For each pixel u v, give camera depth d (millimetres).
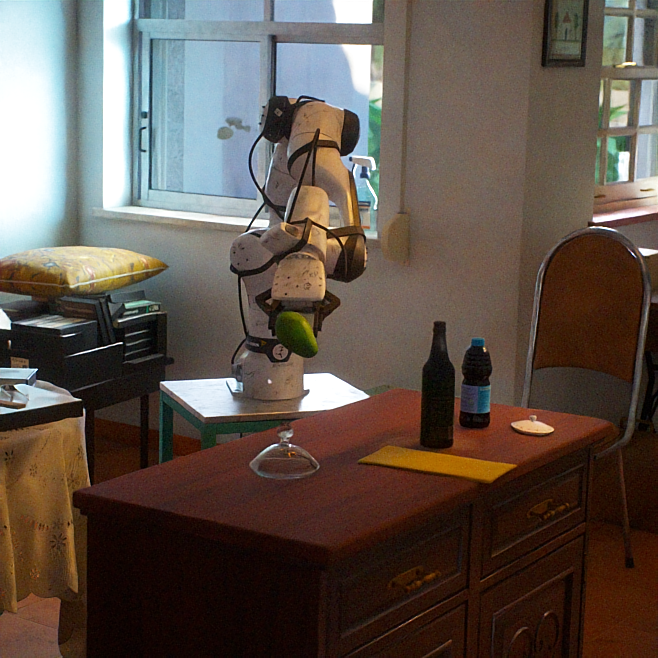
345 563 2340
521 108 5059
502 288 5182
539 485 2882
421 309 5373
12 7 5844
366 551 2355
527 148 5077
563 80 5216
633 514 5304
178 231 5952
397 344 5447
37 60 5975
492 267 5193
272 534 2305
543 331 4973
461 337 5296
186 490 2518
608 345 4857
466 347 5289
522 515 2835
